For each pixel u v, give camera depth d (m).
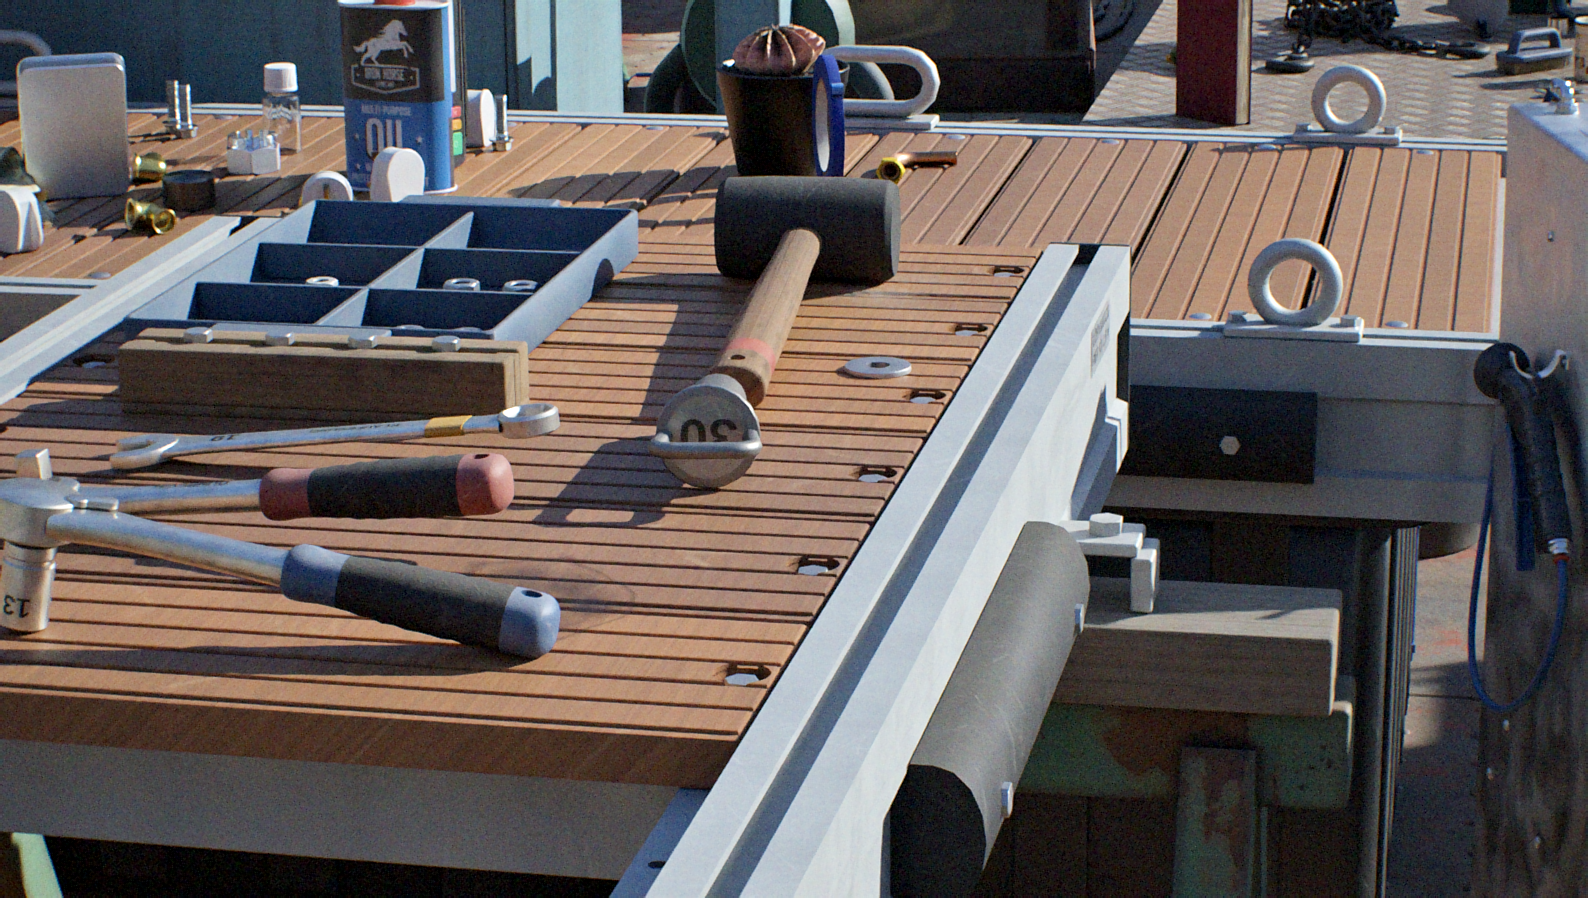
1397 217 2.928
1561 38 6.706
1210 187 3.042
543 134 3.309
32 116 3.022
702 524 1.616
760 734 1.351
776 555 1.570
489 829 1.435
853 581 1.531
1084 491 2.002
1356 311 2.603
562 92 3.771
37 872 2.217
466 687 1.407
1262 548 2.625
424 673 1.424
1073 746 1.908
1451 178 3.073
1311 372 2.518
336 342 1.812
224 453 1.740
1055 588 1.665
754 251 2.056
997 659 1.547
